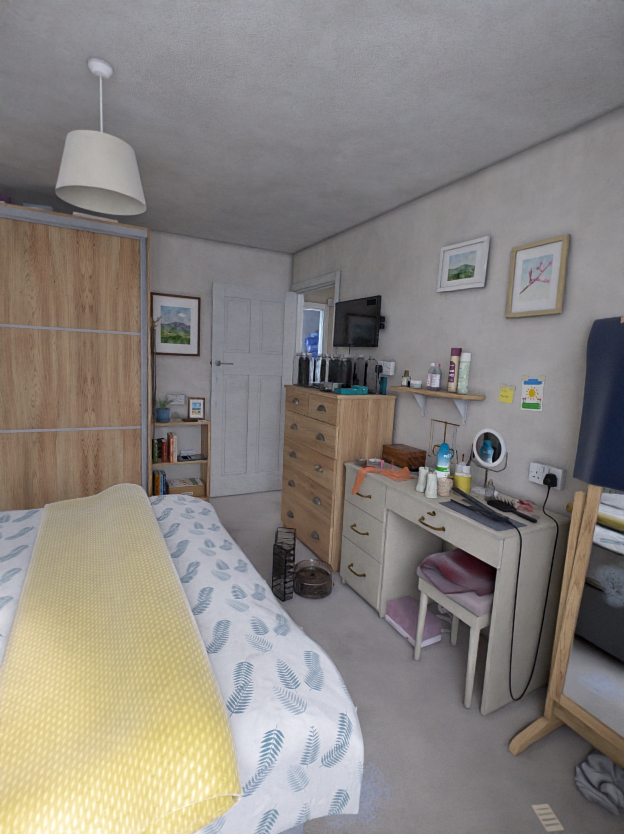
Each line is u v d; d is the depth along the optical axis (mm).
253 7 1206
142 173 2394
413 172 2209
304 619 2230
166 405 3582
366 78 1487
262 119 1781
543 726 1571
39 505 2938
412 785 1386
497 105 1604
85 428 2998
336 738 886
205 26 1286
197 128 1879
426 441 2535
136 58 1443
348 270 3257
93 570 1335
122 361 3050
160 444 3720
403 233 2681
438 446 2367
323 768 891
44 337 2811
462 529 1726
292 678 961
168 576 1232
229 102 1671
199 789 674
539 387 1888
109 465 3109
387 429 2763
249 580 1385
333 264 3454
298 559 2882
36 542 1531
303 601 2393
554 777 1437
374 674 1865
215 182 2470
